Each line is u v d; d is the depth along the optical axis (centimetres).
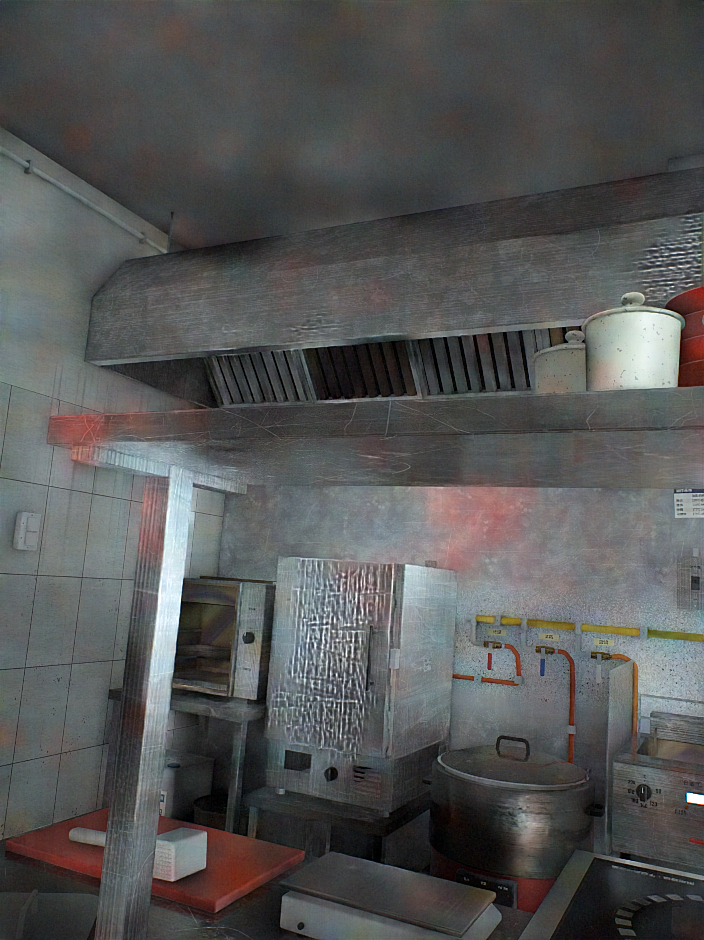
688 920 81.5
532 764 232.0
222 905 105.5
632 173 247.2
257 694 270.6
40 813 258.3
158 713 85.5
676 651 258.6
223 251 269.8
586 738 266.5
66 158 262.5
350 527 320.4
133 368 296.6
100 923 82.0
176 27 195.2
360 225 248.3
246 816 267.8
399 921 93.1
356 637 247.3
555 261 203.9
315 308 235.4
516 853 216.8
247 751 324.4
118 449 79.5
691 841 196.2
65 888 108.7
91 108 232.6
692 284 187.5
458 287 215.2
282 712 254.6
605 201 208.5
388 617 243.5
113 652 288.6
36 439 257.7
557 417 56.1
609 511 275.6
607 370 58.9
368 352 302.1
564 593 277.8
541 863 216.5
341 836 299.9
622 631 262.6
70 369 270.9
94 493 280.6
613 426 54.2
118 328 271.0
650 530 268.5
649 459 64.2
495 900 214.6
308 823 298.9
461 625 292.7
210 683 278.9
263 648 274.2
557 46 192.5
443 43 194.2
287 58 204.0
